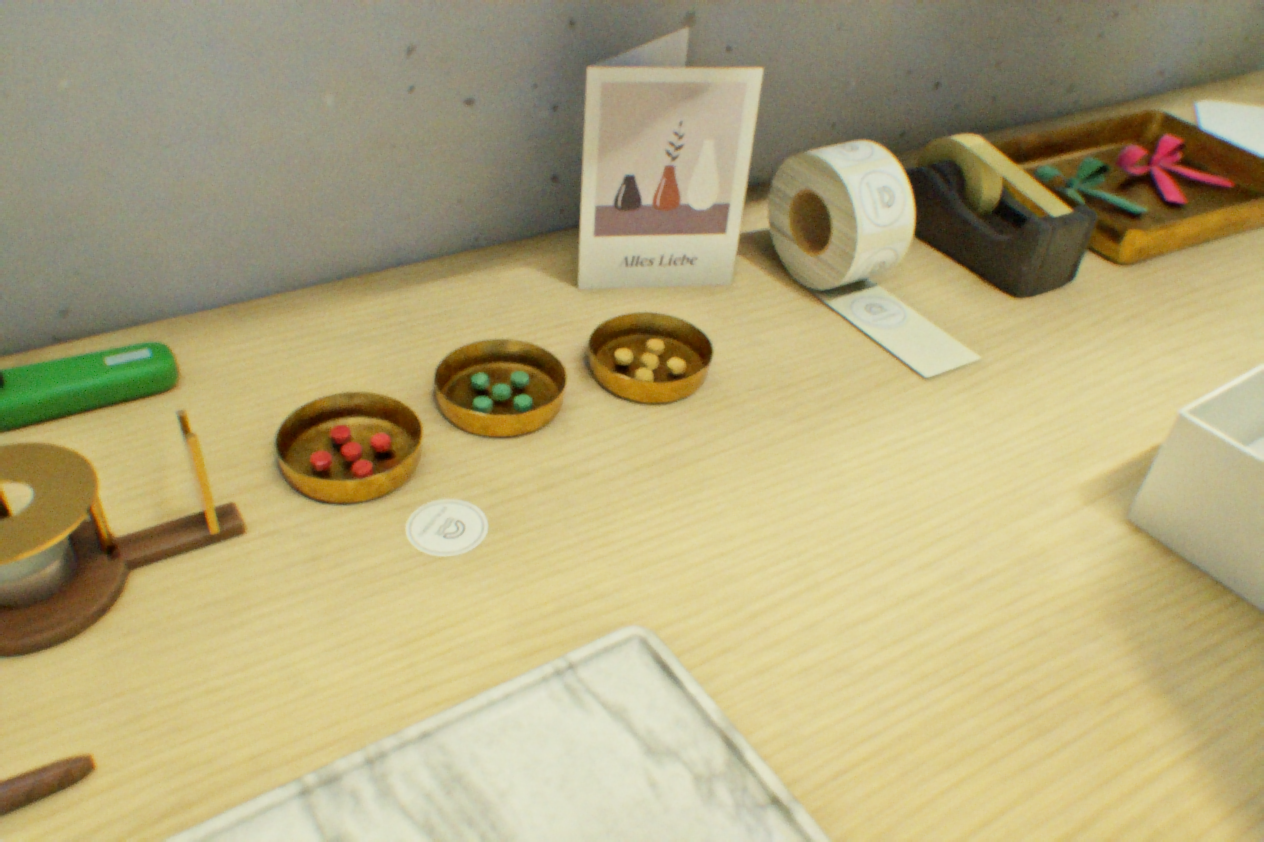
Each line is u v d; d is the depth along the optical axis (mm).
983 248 742
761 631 485
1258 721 463
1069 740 449
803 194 704
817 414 615
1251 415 585
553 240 756
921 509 557
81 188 584
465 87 670
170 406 584
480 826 390
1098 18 956
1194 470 520
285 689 444
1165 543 546
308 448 562
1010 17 895
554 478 558
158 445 558
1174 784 435
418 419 559
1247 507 504
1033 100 974
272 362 622
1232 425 574
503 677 456
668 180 667
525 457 569
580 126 731
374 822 389
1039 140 896
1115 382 660
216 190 624
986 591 513
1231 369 680
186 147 601
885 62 849
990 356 674
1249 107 1046
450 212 716
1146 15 990
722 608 494
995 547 538
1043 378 659
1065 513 561
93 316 628
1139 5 977
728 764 417
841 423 610
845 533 539
